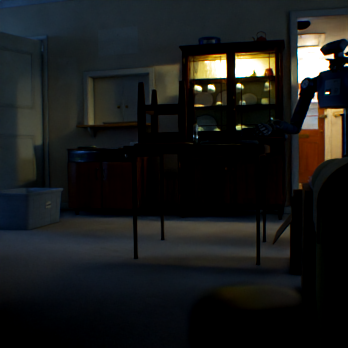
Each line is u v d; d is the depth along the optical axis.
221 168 4.348
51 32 5.172
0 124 4.784
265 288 0.107
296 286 2.124
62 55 5.153
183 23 4.821
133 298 1.977
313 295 1.659
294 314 0.092
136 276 2.337
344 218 0.700
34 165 5.152
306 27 6.136
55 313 1.789
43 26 5.191
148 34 4.913
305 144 9.007
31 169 5.125
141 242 3.242
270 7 4.610
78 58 5.111
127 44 4.972
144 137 2.677
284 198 4.233
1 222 3.848
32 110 5.120
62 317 1.744
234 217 4.455
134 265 2.570
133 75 5.064
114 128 5.052
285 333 0.089
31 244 3.192
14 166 4.938
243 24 4.680
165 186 4.952
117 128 5.044
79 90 5.126
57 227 3.942
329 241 0.780
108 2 4.999
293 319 0.091
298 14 4.538
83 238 3.414
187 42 4.821
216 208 4.384
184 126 2.629
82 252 2.922
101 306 1.873
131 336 1.558
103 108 5.209
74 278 2.304
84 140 5.140
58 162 5.227
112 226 3.976
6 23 5.298
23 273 2.403
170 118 4.903
